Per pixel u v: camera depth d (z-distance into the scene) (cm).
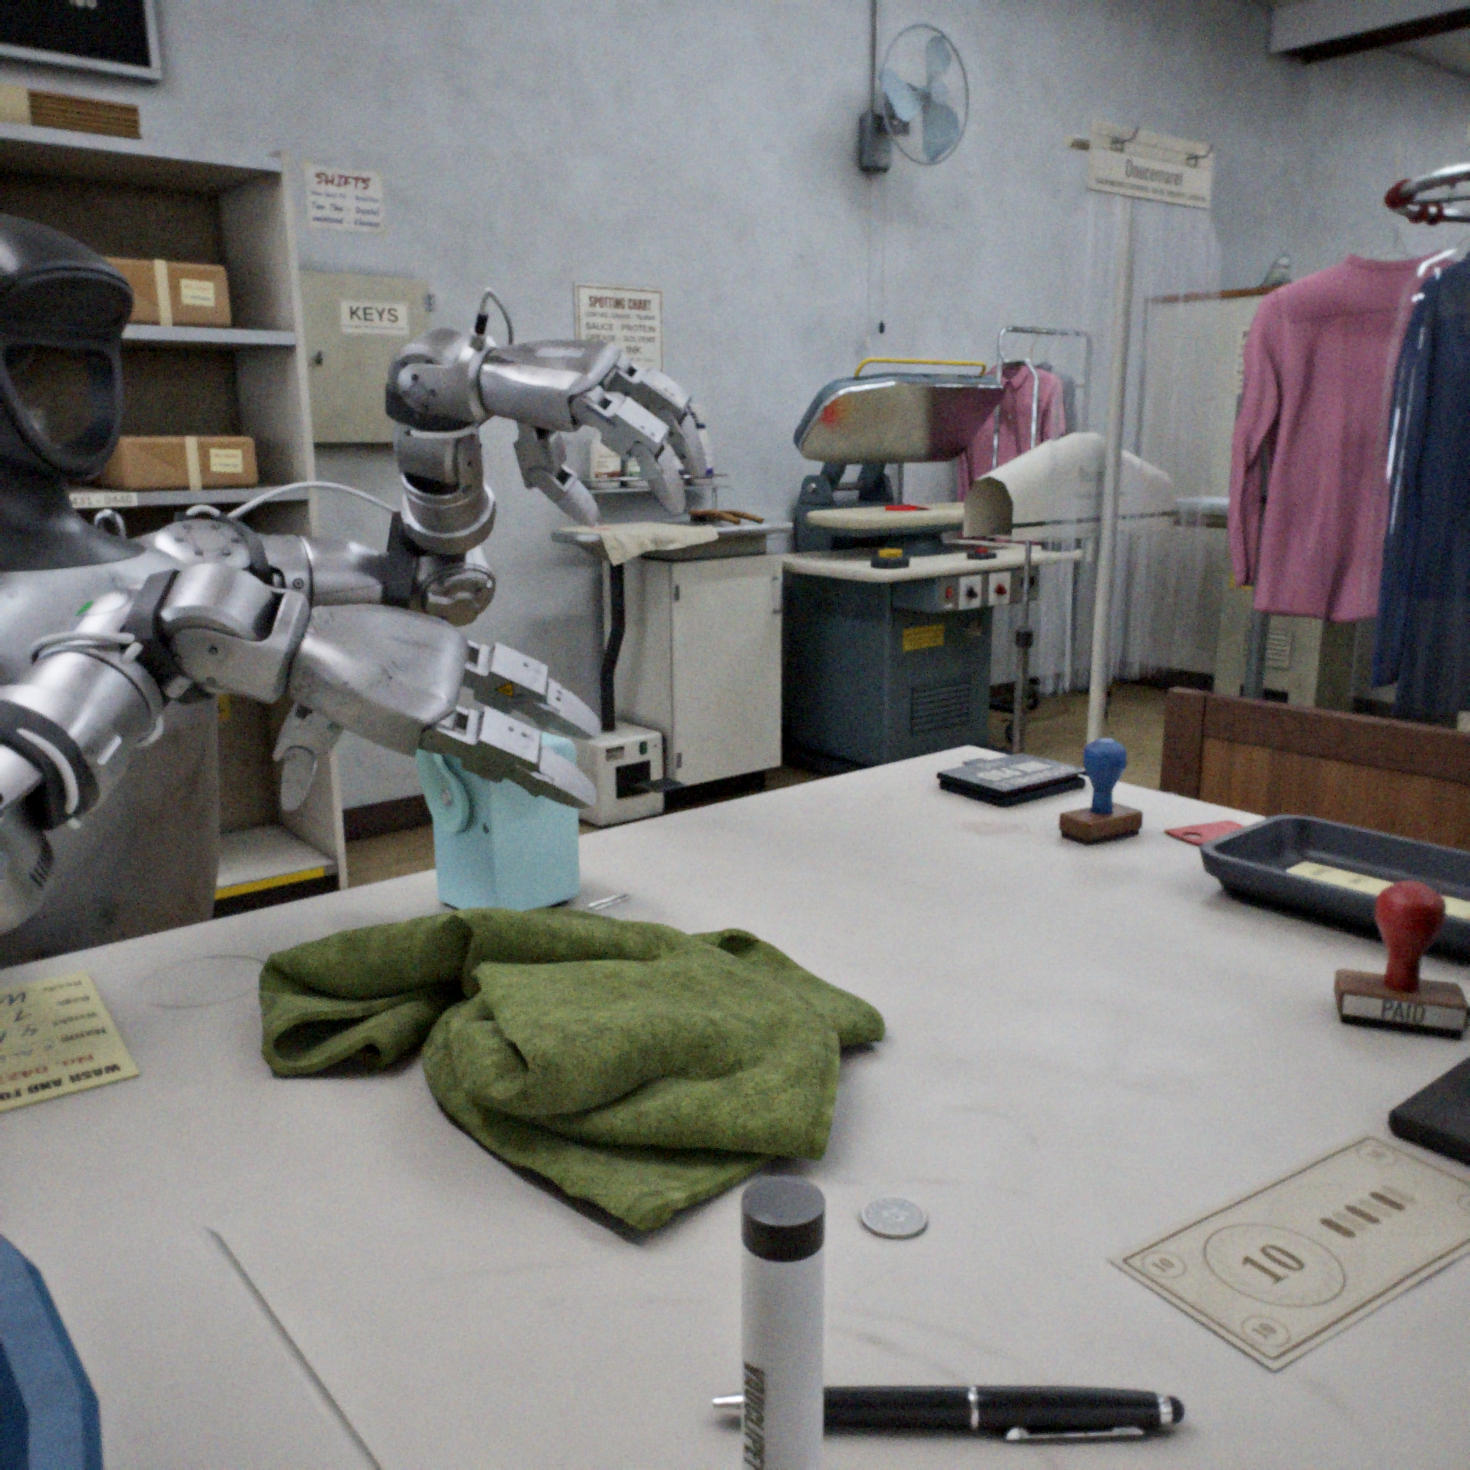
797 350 461.9
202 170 301.4
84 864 78.3
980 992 67.1
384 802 392.4
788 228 449.6
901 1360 40.9
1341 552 242.1
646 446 84.1
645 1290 44.2
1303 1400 39.2
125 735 63.0
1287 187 636.3
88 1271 17.8
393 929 62.5
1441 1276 44.9
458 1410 38.9
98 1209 48.9
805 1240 25.3
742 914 77.9
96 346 79.3
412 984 62.5
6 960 77.0
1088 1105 56.0
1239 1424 38.3
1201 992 67.1
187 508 341.3
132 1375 15.8
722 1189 49.5
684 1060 53.9
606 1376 40.2
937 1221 47.9
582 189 397.5
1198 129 583.8
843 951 72.4
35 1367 11.7
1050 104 520.7
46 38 301.4
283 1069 58.4
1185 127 577.7
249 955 72.2
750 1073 52.5
